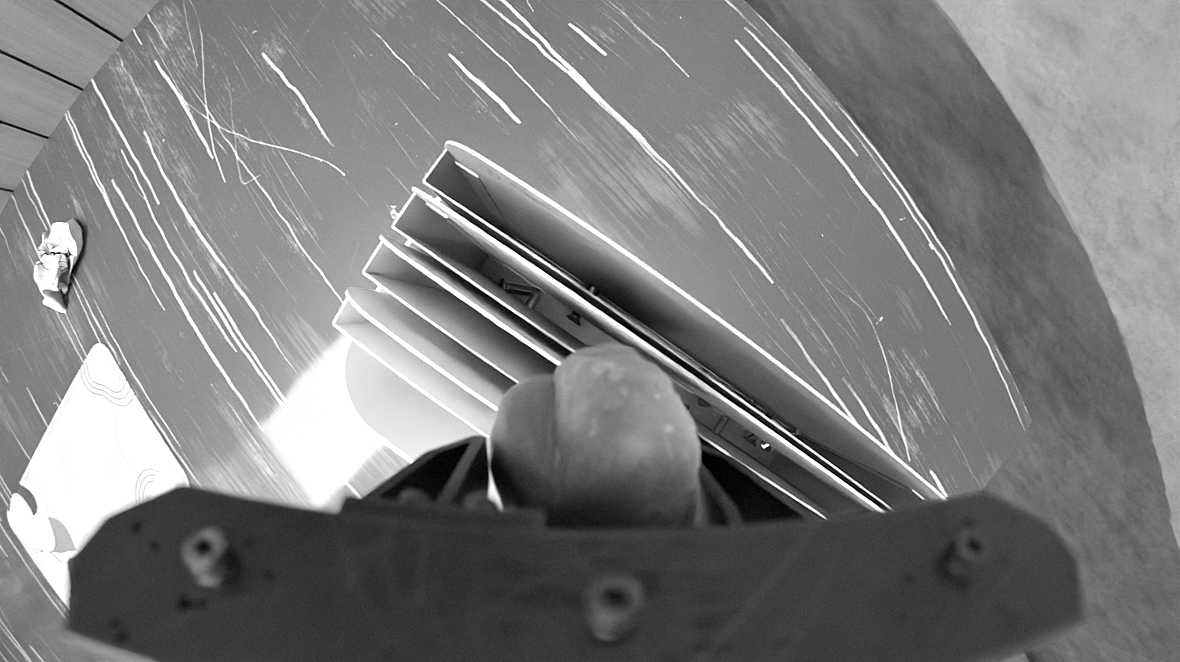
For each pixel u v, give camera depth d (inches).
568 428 3.85
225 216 15.05
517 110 15.63
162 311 14.99
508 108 15.61
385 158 15.42
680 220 16.15
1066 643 43.12
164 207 14.78
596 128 15.83
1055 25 11.97
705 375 8.14
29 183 13.97
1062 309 21.22
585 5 15.57
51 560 14.77
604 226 16.00
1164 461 18.18
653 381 3.63
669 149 16.01
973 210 23.74
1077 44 11.69
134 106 14.36
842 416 7.21
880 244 16.66
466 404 8.60
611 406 3.56
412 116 15.40
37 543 14.66
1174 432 16.72
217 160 14.89
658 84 15.88
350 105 15.21
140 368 14.99
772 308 16.48
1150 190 12.40
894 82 22.35
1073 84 12.95
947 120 20.94
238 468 15.50
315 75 15.03
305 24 14.85
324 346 15.57
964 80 18.03
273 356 15.45
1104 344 19.25
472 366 8.26
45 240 13.45
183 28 14.34
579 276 14.19
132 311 14.86
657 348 9.69
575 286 8.12
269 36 14.75
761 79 16.10
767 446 14.98
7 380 14.30
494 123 15.61
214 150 14.85
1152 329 15.61
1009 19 13.55
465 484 3.36
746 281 16.38
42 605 14.84
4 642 14.65
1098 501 25.96
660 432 3.39
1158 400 17.02
